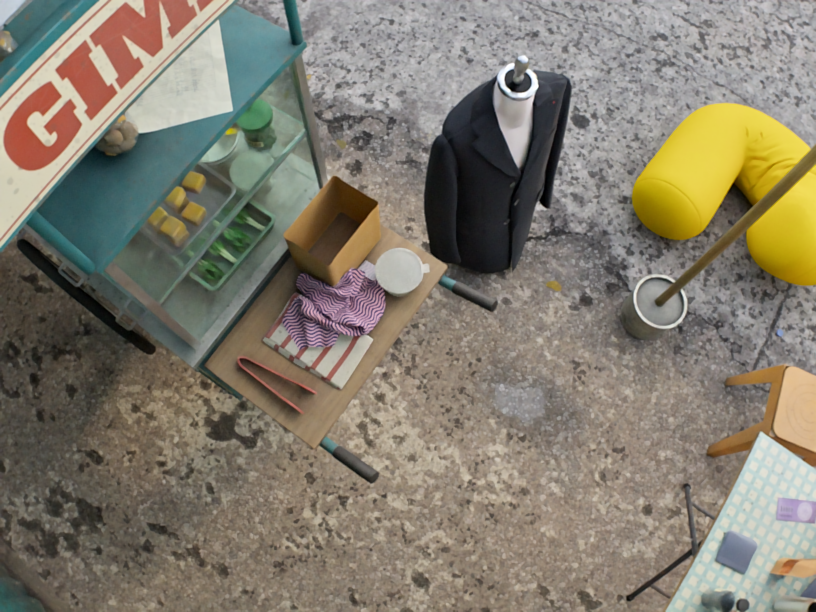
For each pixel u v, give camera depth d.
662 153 2.527
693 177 2.399
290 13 1.118
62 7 0.476
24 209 0.558
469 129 1.820
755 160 2.505
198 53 1.199
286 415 1.605
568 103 1.986
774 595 1.533
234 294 1.663
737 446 2.170
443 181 1.968
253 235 1.713
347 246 1.556
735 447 2.185
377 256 1.743
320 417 1.603
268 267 1.687
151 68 0.603
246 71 1.182
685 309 2.357
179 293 1.665
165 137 1.136
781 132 2.466
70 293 1.941
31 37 0.467
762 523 1.601
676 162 2.438
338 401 1.616
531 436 2.402
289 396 1.620
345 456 1.568
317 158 1.593
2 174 0.510
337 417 1.603
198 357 1.608
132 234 1.087
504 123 1.842
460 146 1.849
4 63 0.459
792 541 1.580
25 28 1.244
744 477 1.645
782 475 1.642
